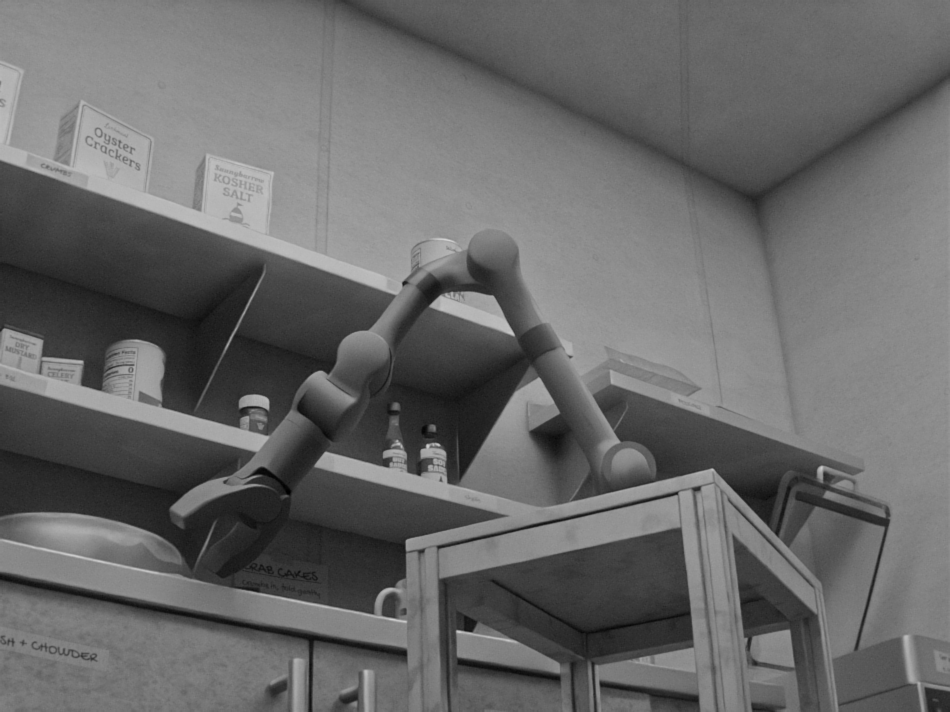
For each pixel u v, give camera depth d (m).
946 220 3.379
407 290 1.691
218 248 2.307
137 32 2.733
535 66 3.425
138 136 2.376
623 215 3.538
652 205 3.642
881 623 3.222
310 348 2.642
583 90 3.519
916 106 3.559
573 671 1.733
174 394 2.441
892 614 3.202
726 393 3.507
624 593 1.600
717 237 3.781
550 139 3.473
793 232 3.838
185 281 2.399
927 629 3.104
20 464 2.188
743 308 3.719
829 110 3.618
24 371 1.996
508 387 2.733
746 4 3.231
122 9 2.731
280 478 1.571
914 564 3.189
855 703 2.561
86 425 2.099
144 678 1.420
